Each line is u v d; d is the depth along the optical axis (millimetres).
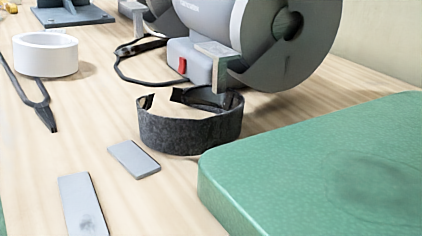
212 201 333
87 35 836
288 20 484
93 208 337
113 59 704
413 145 393
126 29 895
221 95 509
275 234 272
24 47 575
